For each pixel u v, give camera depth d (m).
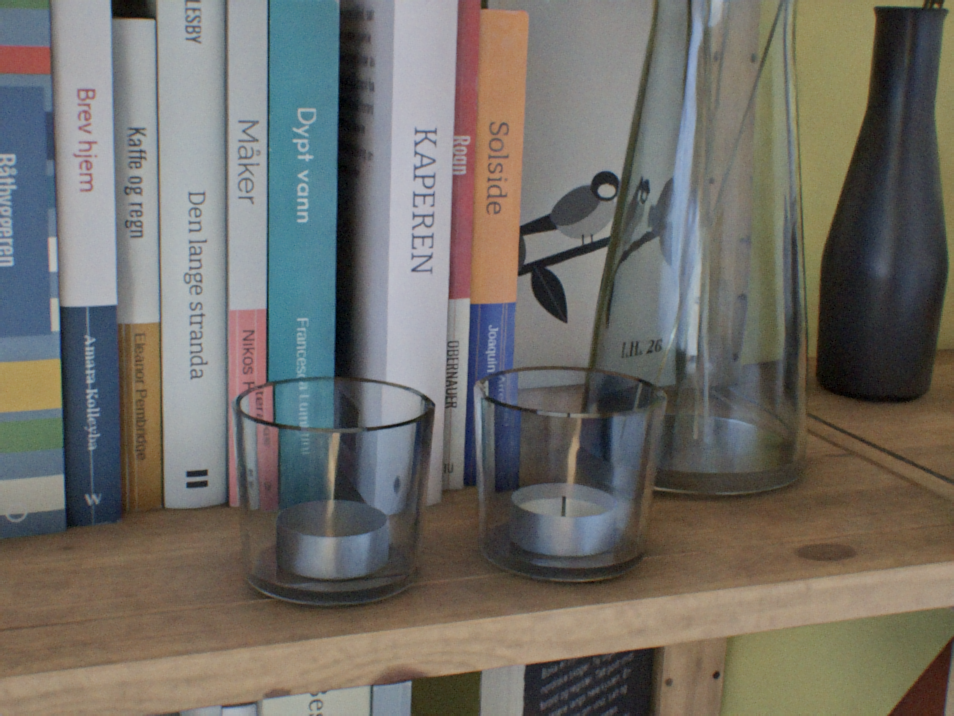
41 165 0.495
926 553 0.538
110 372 0.525
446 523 0.551
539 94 0.746
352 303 0.592
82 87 0.498
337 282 0.612
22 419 0.512
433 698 0.833
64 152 0.501
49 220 0.500
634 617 0.485
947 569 0.530
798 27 0.816
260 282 0.544
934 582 0.529
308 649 0.445
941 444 0.680
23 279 0.501
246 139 0.529
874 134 0.735
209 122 0.525
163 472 0.554
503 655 0.470
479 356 0.583
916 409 0.741
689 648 0.826
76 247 0.510
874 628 0.939
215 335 0.545
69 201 0.506
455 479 0.588
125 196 0.524
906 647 0.953
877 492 0.607
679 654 0.825
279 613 0.464
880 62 0.731
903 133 0.728
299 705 0.580
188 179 0.527
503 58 0.558
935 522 0.572
